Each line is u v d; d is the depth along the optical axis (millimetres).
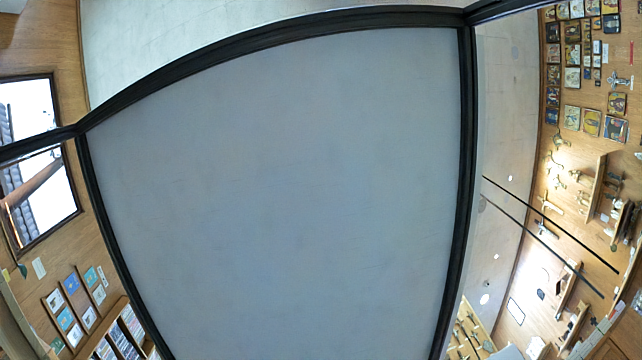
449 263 492
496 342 3228
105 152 419
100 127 401
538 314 2180
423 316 549
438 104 391
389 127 407
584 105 1337
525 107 2153
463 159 409
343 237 471
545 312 2030
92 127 389
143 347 2587
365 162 426
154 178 438
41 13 1119
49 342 1074
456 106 391
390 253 484
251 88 389
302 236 471
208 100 393
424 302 533
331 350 581
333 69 380
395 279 506
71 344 1348
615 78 832
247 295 522
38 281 1131
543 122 2105
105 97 2150
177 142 415
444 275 508
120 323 2209
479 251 2773
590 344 468
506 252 2809
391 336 568
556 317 1752
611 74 877
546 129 2062
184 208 457
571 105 1547
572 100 1518
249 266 495
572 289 1551
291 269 495
